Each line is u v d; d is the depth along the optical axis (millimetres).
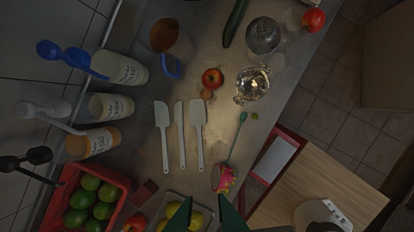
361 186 655
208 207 670
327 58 1412
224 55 601
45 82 420
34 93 409
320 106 1460
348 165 1519
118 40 537
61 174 565
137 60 606
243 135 634
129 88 618
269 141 1340
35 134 457
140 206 618
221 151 642
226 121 629
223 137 636
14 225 531
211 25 590
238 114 625
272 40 424
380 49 1226
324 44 1400
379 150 1499
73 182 659
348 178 652
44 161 407
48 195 575
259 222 678
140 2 546
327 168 648
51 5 360
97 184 611
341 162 1516
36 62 383
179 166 651
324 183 656
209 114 626
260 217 675
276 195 664
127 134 639
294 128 1484
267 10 582
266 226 680
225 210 165
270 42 425
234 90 615
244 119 625
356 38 1390
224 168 571
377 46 1251
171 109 626
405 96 1053
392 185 1536
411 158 1505
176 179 658
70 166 571
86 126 585
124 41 561
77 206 602
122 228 685
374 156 1506
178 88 616
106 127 594
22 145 440
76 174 653
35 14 344
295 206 668
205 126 632
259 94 583
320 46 1402
